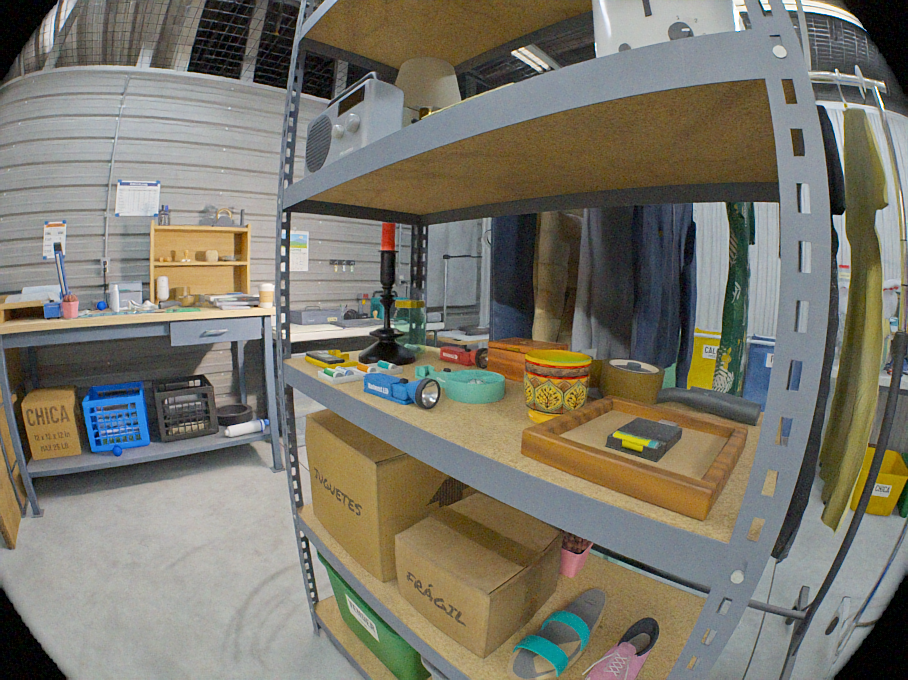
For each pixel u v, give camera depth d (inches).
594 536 12.26
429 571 21.85
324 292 113.07
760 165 16.36
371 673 28.87
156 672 24.83
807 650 23.87
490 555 22.26
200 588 40.81
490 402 23.22
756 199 19.42
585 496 12.52
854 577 31.72
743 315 31.55
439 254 138.32
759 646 28.86
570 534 26.93
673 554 10.13
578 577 26.81
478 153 20.97
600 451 13.41
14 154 46.51
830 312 20.25
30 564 29.45
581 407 18.63
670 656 17.58
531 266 42.15
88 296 68.20
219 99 82.44
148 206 75.63
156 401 65.99
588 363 19.00
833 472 22.81
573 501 12.87
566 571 26.98
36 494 47.21
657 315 31.54
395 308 118.55
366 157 20.83
